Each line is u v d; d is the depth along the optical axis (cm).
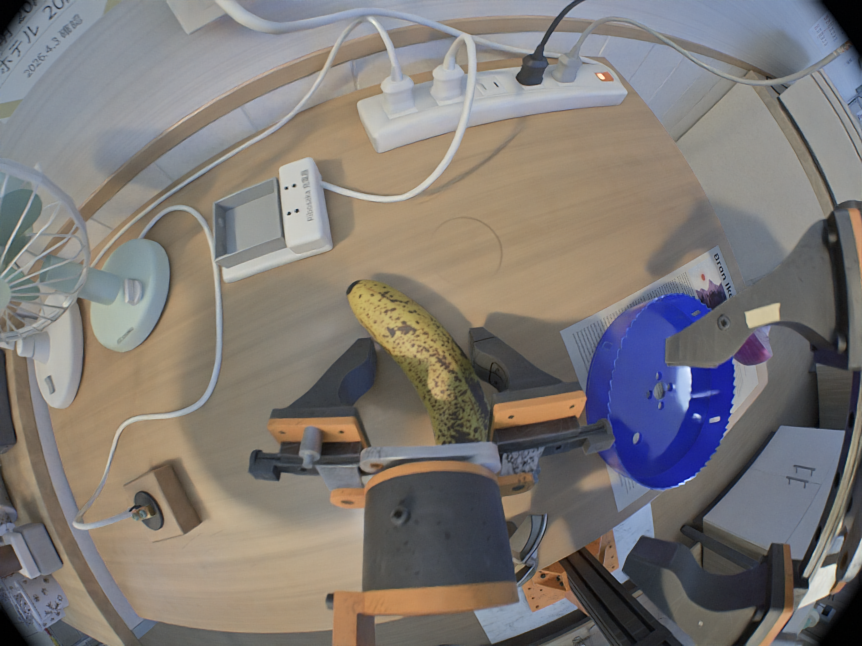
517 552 15.5
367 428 21.3
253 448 20.9
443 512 9.1
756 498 68.4
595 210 23.8
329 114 24.7
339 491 11.9
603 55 26.9
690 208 24.2
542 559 19.9
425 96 22.1
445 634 86.5
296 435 13.3
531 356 22.1
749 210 45.9
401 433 21.3
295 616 18.7
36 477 14.4
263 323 22.2
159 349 21.7
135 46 9.2
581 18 20.6
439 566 7.6
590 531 20.2
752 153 37.8
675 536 91.6
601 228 23.5
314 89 21.8
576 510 20.5
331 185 22.3
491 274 22.8
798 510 42.9
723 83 32.4
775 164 32.7
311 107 24.9
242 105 20.8
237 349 21.9
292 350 21.9
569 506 20.6
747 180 42.9
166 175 22.6
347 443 13.5
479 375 18.7
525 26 21.4
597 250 23.3
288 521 20.2
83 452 19.8
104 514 18.9
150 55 10.8
